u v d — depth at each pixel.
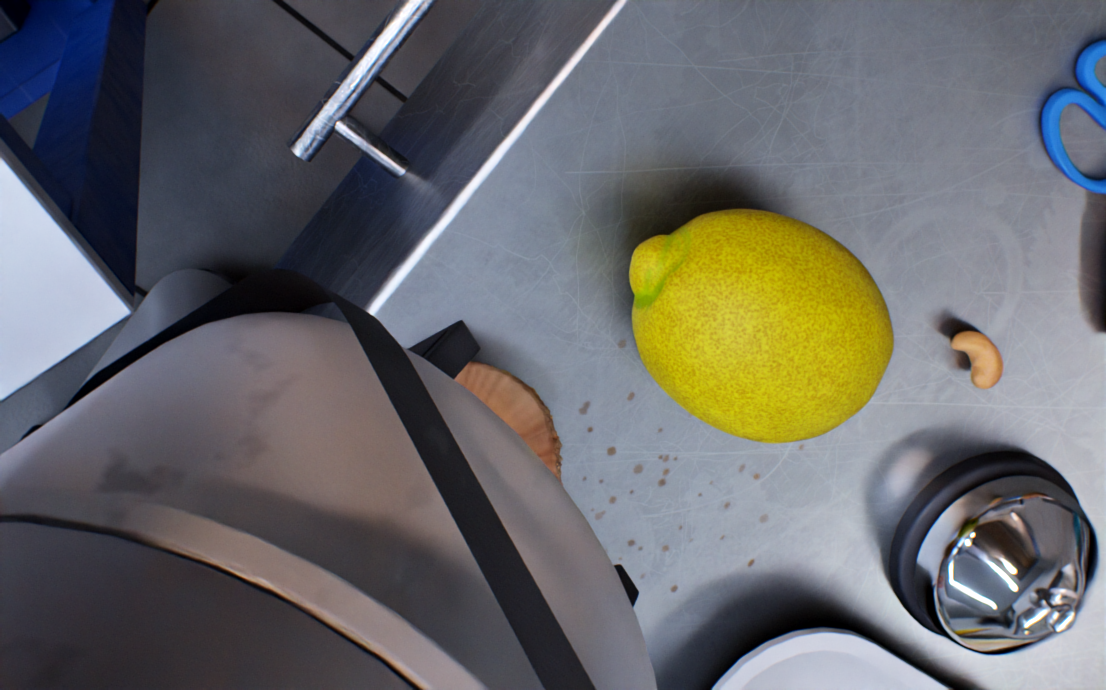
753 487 0.559
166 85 1.325
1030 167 0.539
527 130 0.484
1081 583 0.558
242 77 1.339
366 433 0.125
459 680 0.092
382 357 0.126
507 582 0.108
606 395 0.528
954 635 0.571
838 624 0.594
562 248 0.503
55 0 1.135
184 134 1.344
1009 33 0.517
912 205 0.532
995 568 0.552
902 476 0.575
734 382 0.462
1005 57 0.520
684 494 0.552
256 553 0.092
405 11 0.566
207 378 0.125
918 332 0.553
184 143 1.347
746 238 0.464
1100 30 0.526
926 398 0.564
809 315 0.458
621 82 0.487
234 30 1.322
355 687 0.086
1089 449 0.594
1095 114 0.530
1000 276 0.553
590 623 0.132
